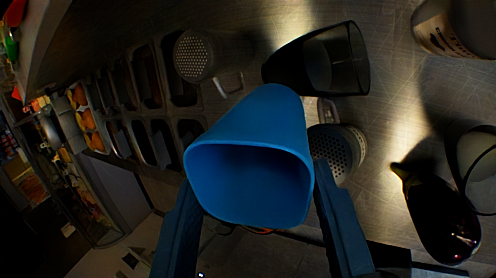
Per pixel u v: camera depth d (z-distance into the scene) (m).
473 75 0.135
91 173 1.887
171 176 0.526
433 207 0.180
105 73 0.419
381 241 0.350
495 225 0.208
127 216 2.541
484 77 0.128
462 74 0.143
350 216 0.082
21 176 3.015
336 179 0.190
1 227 1.691
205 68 0.187
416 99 0.192
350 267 0.067
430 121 0.197
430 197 0.189
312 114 0.270
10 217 1.880
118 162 0.665
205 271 1.553
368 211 0.324
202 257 1.669
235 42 0.202
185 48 0.179
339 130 0.176
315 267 1.488
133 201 2.616
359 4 0.154
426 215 0.187
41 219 2.559
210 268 1.577
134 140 0.507
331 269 0.080
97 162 1.951
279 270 1.493
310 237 1.828
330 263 0.084
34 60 0.155
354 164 0.177
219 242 1.808
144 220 2.882
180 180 0.516
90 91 0.435
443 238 0.159
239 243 1.731
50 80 0.379
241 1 0.200
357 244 0.073
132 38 0.295
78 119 0.585
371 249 0.538
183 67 0.195
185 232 0.094
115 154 0.632
